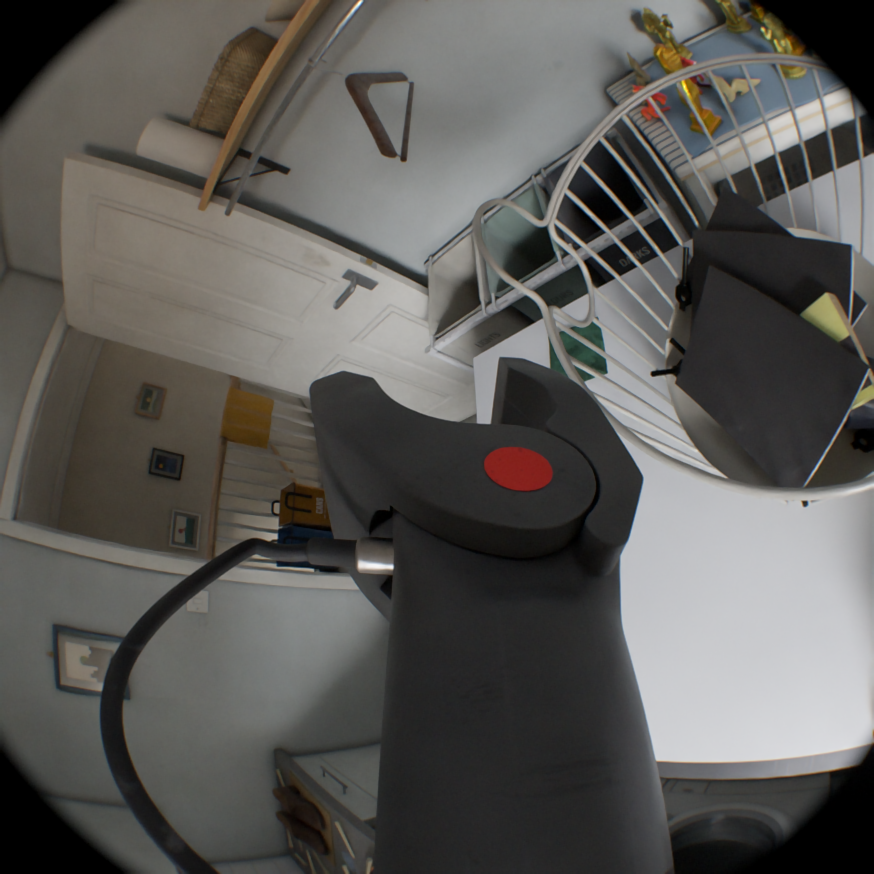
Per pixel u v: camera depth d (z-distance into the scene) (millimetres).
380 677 1618
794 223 323
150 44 437
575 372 287
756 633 343
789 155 625
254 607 1382
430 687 70
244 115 571
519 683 64
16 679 626
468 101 761
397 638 89
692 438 445
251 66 486
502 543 90
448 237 1223
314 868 799
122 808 657
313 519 2857
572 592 84
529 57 627
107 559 1047
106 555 1049
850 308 226
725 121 423
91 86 464
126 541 2857
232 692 1191
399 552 99
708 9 369
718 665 368
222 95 532
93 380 2969
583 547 89
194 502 3432
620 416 585
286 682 1347
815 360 262
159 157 648
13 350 924
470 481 99
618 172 869
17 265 920
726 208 347
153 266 984
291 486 2958
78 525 2564
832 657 248
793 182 693
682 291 454
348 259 1095
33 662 708
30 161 564
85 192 654
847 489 122
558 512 90
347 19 395
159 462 3280
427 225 1172
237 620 1319
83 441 2787
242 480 2944
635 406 568
